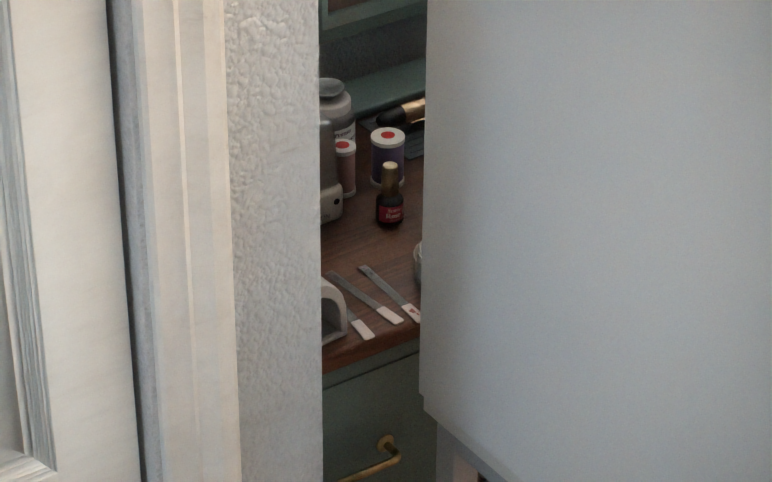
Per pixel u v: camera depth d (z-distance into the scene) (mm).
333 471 2118
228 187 1483
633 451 1670
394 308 2088
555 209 1654
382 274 2141
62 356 1504
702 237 1505
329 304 2037
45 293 1467
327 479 2118
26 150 1398
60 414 1530
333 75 2485
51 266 1458
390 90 2451
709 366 1547
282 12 1456
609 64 1533
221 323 1540
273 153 1514
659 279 1566
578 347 1689
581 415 1718
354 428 2105
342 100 2298
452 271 1820
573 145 1605
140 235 1475
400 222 2220
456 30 1692
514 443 1824
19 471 1542
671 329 1573
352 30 2374
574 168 1613
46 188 1423
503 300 1764
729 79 1423
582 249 1640
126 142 1440
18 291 1463
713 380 1548
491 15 1642
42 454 1546
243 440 1639
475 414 1866
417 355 2109
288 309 1599
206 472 1614
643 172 1540
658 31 1471
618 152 1558
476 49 1676
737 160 1443
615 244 1600
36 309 1472
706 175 1478
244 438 1638
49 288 1467
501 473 1872
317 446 1694
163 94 1414
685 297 1545
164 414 1563
